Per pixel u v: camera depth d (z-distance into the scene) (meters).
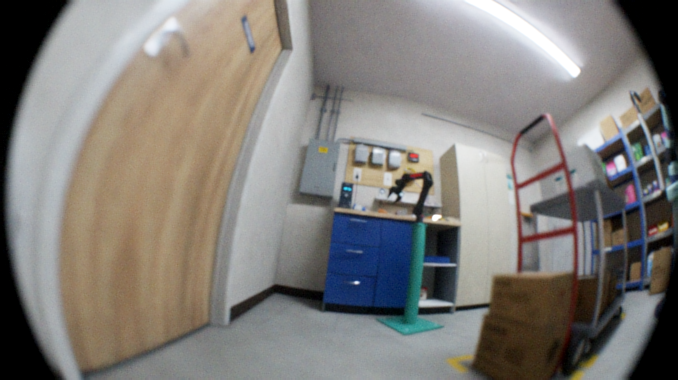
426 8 1.351
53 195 0.096
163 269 0.548
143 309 0.408
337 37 1.897
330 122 2.507
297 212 2.239
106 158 0.283
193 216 0.748
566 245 1.885
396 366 0.718
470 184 2.007
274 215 1.795
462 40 1.590
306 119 2.559
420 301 1.795
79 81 0.106
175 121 0.546
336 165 2.283
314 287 2.041
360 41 1.923
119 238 0.348
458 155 2.091
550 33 0.913
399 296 1.623
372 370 0.685
